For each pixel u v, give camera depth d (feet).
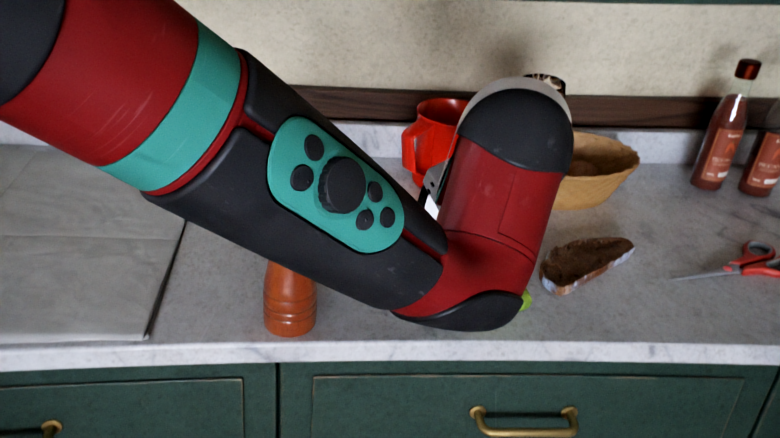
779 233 3.684
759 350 2.921
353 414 2.991
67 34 0.965
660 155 4.248
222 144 1.139
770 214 3.845
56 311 2.724
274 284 2.608
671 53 4.079
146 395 2.822
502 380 2.971
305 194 1.252
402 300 1.535
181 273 3.011
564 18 3.911
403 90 4.002
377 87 4.006
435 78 4.011
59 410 2.812
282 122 1.215
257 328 2.750
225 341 2.677
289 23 3.780
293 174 1.219
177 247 3.162
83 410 2.826
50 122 1.032
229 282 2.981
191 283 2.958
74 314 2.714
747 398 3.157
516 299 1.758
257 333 2.726
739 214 3.821
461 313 1.639
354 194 1.298
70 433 2.878
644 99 4.140
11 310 2.716
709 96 4.240
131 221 3.282
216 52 1.140
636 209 3.786
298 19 3.773
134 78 1.030
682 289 3.201
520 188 1.783
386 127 3.983
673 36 4.029
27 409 2.793
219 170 1.147
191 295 2.892
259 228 1.261
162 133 1.084
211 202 1.188
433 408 3.018
